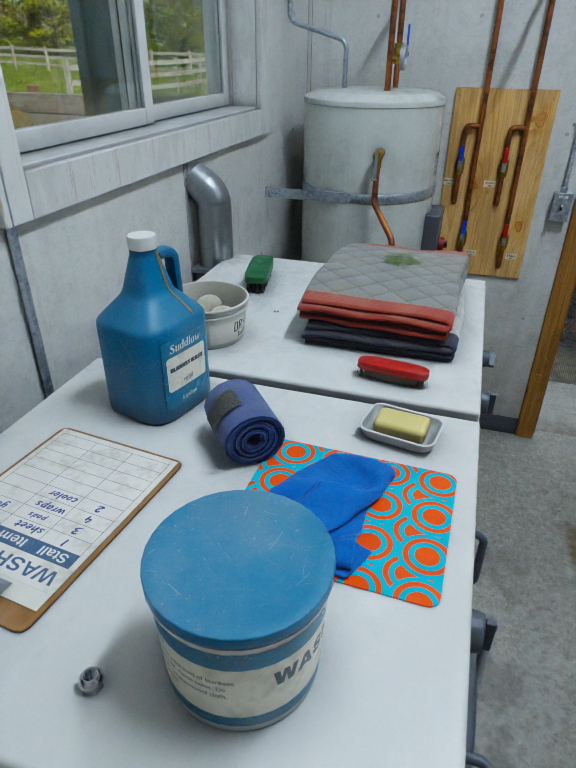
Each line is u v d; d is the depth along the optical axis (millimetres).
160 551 516
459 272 1332
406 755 509
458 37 2285
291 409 992
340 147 2046
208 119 1648
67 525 741
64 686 561
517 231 2556
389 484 821
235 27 1873
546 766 1649
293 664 493
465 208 2548
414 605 646
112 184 1229
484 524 2483
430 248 2288
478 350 1191
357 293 1186
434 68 2361
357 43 2401
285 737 522
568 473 2785
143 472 834
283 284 1509
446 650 598
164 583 486
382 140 1997
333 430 939
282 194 2182
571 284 2594
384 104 1936
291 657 484
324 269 1304
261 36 1875
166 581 488
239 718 510
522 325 2770
